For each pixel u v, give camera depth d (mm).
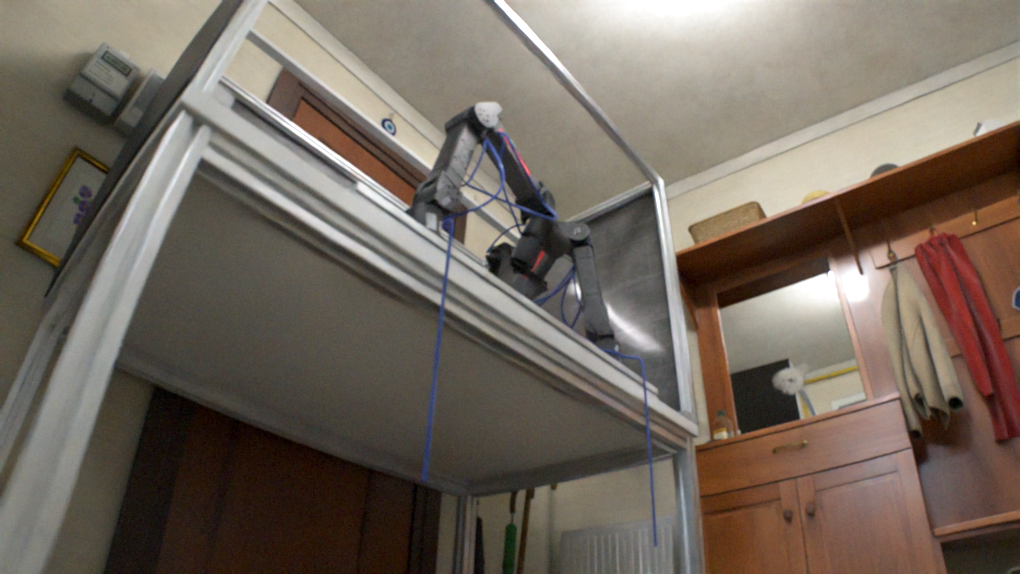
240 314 1024
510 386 1239
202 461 1409
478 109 1196
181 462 1358
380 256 840
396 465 1665
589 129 2785
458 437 1511
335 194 781
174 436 1360
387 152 2467
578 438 1499
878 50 2302
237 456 1502
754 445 1869
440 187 1017
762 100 2591
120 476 1213
